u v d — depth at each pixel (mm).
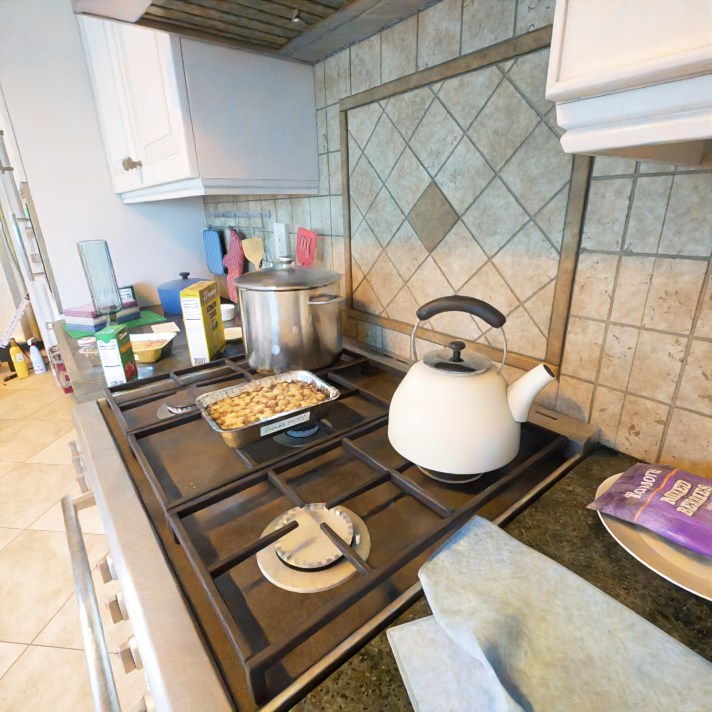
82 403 847
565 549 470
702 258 511
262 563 469
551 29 575
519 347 739
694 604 402
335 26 799
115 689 492
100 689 485
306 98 1009
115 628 1338
